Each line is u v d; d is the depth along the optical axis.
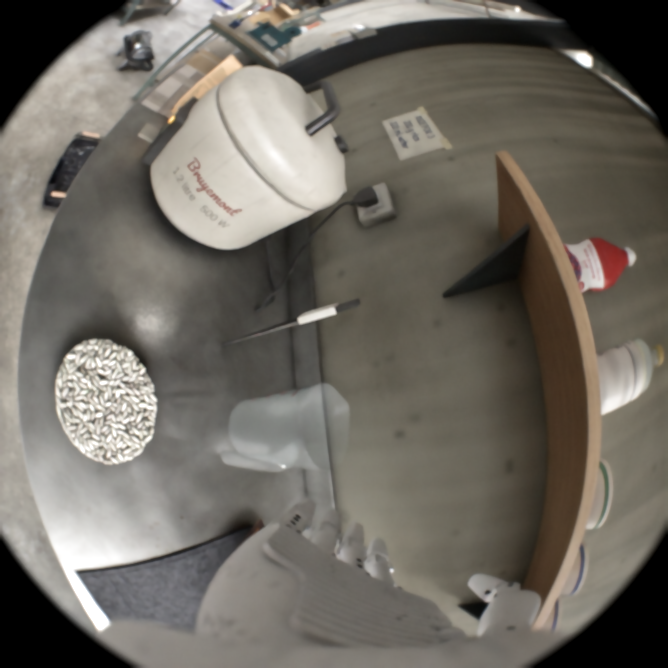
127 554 0.151
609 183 0.252
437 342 0.437
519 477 0.317
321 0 2.319
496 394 0.371
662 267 0.165
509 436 0.345
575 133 0.290
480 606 0.230
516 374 0.360
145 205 0.302
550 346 0.269
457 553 0.326
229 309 0.432
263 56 0.862
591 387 0.158
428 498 0.386
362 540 0.138
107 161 0.226
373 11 1.038
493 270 0.347
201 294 0.384
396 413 0.449
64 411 0.154
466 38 0.438
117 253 0.260
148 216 0.307
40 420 0.127
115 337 0.248
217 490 0.318
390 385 0.464
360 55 0.678
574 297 0.181
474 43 0.455
